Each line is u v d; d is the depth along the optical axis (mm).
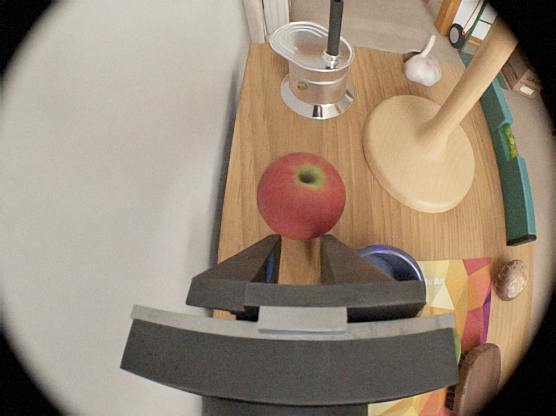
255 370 58
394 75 281
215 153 273
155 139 151
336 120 267
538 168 966
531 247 199
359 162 251
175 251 188
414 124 232
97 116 96
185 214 205
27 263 60
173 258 184
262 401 51
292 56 219
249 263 99
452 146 223
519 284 163
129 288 126
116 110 109
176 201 188
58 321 71
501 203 221
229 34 277
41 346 58
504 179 218
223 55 266
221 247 240
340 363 57
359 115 267
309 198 176
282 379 55
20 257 56
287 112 275
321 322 62
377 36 1315
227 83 294
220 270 89
